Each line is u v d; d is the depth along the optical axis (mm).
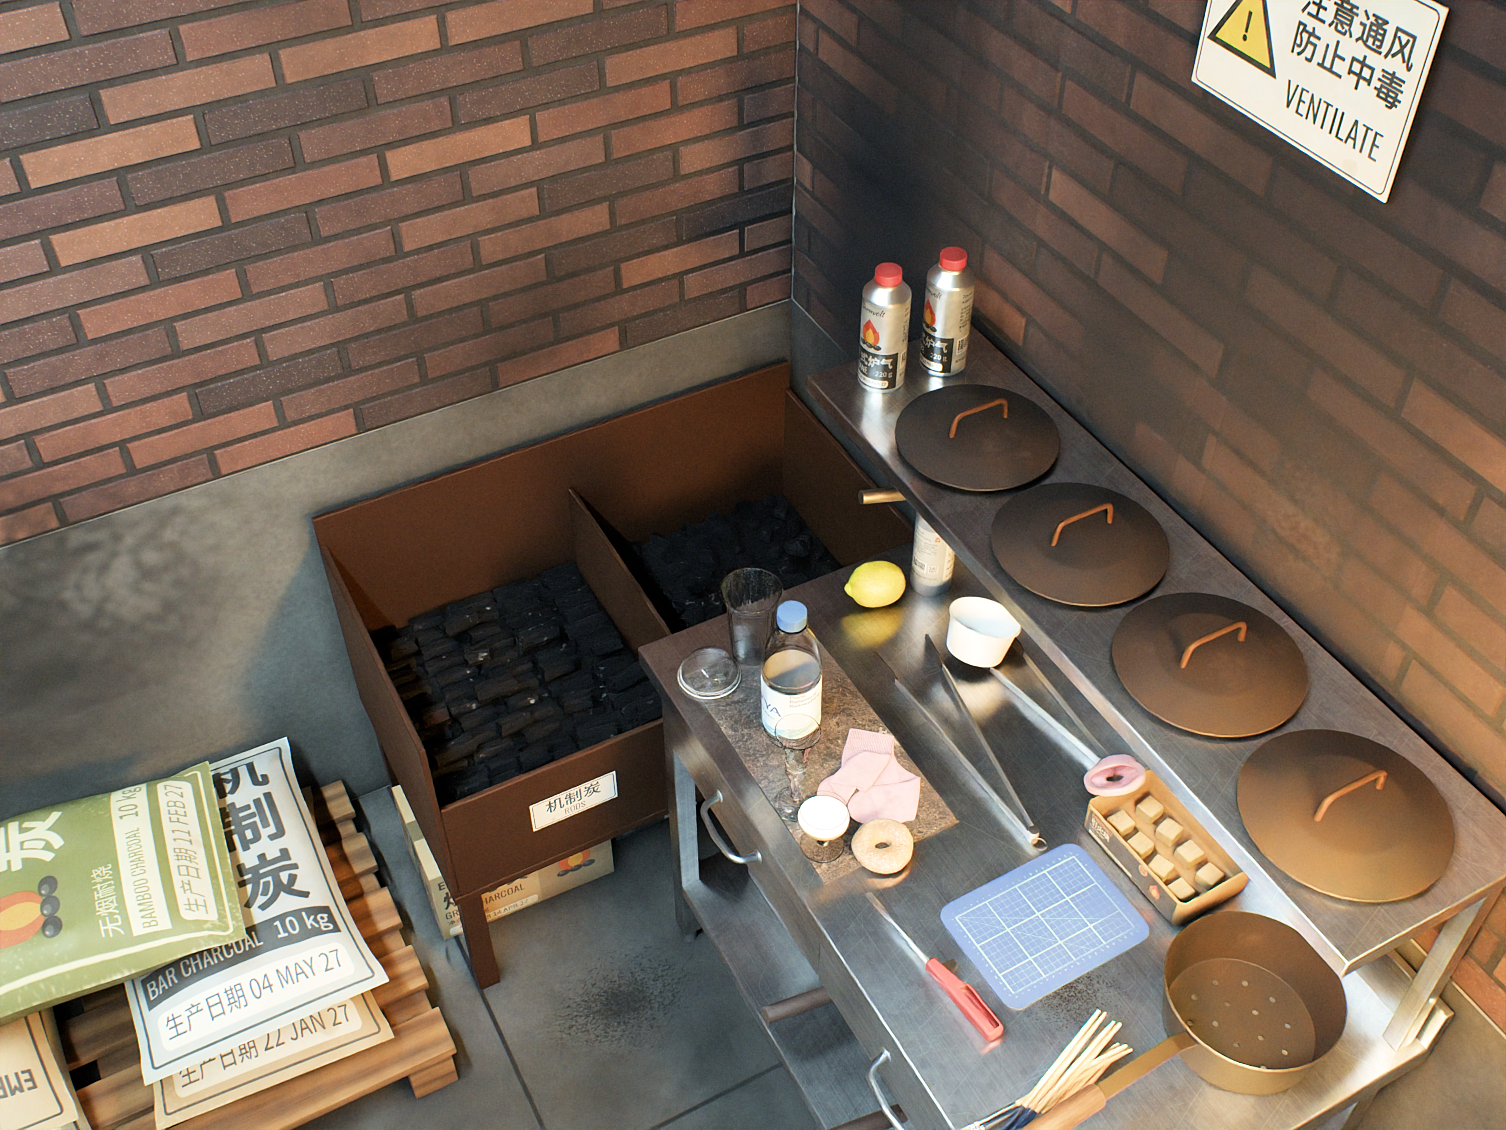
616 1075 2762
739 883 2816
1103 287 2034
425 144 2357
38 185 2115
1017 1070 1904
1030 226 2138
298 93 2211
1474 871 1607
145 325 2324
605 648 2816
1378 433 1678
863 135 2469
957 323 2153
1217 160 1760
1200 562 1941
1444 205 1498
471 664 2806
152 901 2400
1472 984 1841
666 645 2420
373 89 2265
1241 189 1741
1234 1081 1852
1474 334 1518
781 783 2220
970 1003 1947
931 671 2377
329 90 2230
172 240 2261
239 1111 2603
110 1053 2702
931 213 2362
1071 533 1942
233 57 2138
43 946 2331
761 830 2165
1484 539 1594
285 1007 2486
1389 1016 1953
